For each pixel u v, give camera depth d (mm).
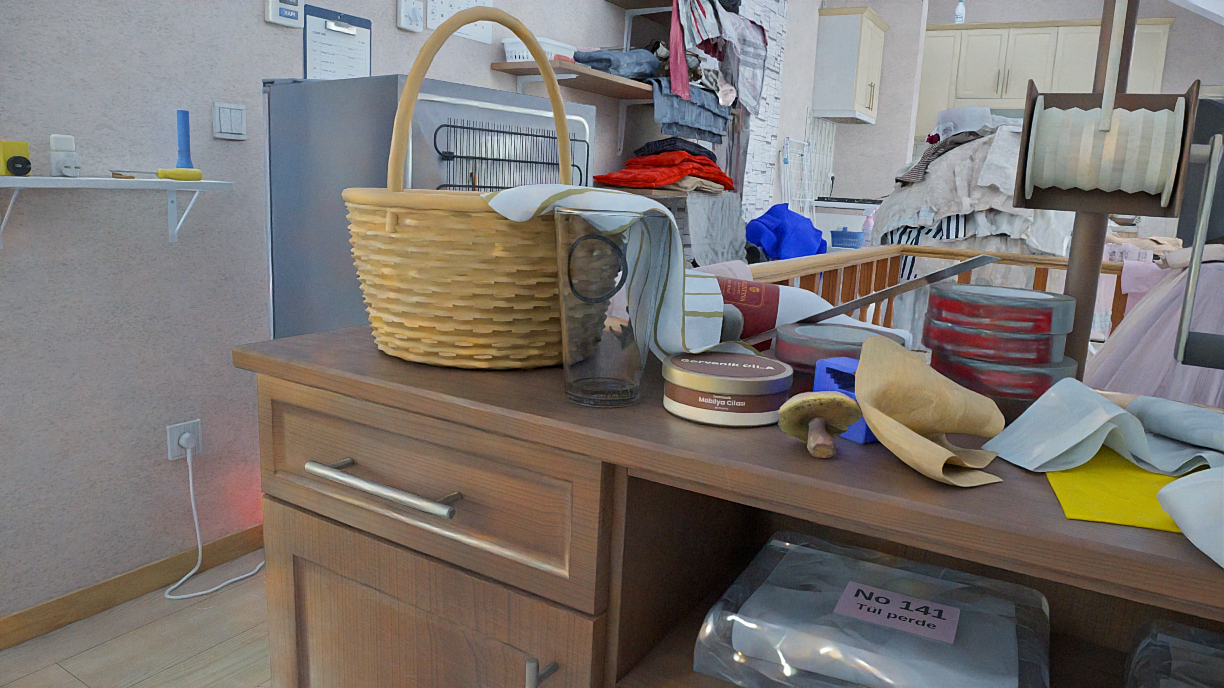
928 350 3493
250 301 2000
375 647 738
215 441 1969
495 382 676
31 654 1585
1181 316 616
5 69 1465
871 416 496
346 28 2109
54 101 1547
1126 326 2460
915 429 527
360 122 1421
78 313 1647
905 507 455
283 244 1633
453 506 660
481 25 2570
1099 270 691
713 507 749
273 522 791
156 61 1709
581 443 564
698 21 3113
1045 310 590
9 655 1575
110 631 1688
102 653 1609
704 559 749
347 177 1464
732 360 631
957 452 538
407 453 682
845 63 5658
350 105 1434
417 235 668
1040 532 421
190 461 1888
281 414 767
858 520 469
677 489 671
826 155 6289
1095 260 686
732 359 635
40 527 1636
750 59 3623
